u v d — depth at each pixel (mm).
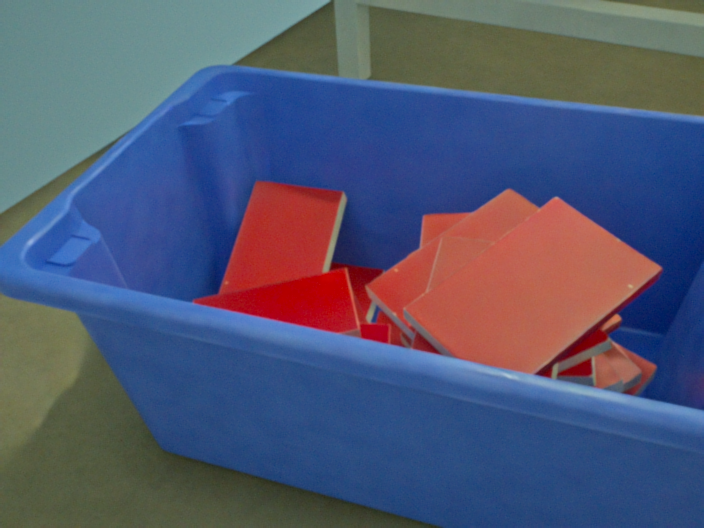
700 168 746
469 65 1485
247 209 892
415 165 850
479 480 597
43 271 622
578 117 758
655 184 770
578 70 1447
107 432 802
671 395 693
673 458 491
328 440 630
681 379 671
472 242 653
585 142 770
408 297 645
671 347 740
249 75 857
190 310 538
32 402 839
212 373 610
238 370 592
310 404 595
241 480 747
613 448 505
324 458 658
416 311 595
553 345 555
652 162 759
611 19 1087
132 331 602
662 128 737
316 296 788
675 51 1070
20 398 845
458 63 1494
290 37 1635
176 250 837
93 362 884
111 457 776
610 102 1339
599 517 578
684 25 1043
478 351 563
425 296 603
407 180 864
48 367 881
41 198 1169
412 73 1467
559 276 595
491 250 623
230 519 713
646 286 587
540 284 593
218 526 708
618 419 456
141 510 725
